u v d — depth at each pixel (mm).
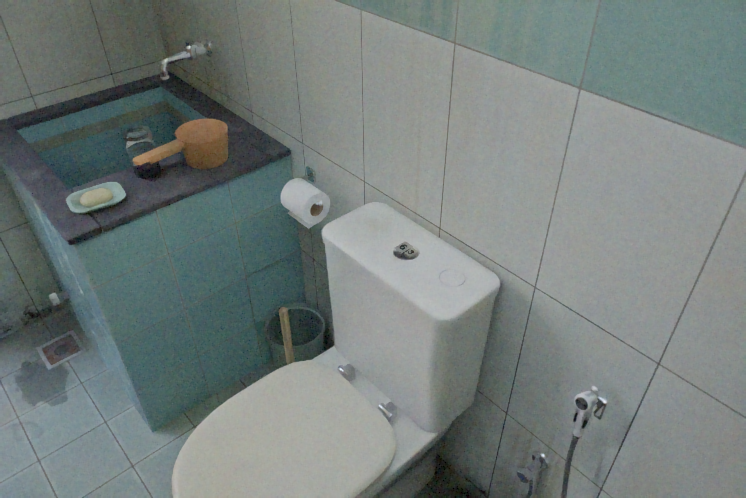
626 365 1039
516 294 1179
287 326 1539
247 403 1353
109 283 1457
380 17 1136
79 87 1889
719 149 762
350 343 1439
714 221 808
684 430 1003
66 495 1659
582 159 926
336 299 1389
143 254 1483
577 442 1232
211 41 1719
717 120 749
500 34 943
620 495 1200
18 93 1781
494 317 1265
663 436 1044
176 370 1754
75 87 1881
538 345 1195
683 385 964
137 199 1443
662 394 1005
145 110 2002
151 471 1714
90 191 1424
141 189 1477
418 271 1184
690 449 1010
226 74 1736
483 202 1138
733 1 680
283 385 1391
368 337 1348
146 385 1702
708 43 718
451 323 1097
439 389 1231
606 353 1063
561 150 949
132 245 1449
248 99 1698
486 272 1181
